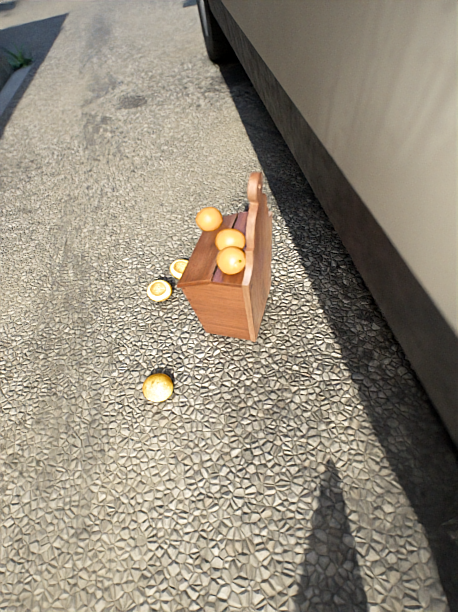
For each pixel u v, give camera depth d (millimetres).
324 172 413
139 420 641
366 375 623
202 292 518
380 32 218
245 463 565
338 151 337
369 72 244
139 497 560
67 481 595
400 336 335
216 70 1696
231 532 510
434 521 477
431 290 233
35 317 852
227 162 1151
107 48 2278
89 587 497
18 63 2369
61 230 1065
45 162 1378
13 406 705
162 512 541
